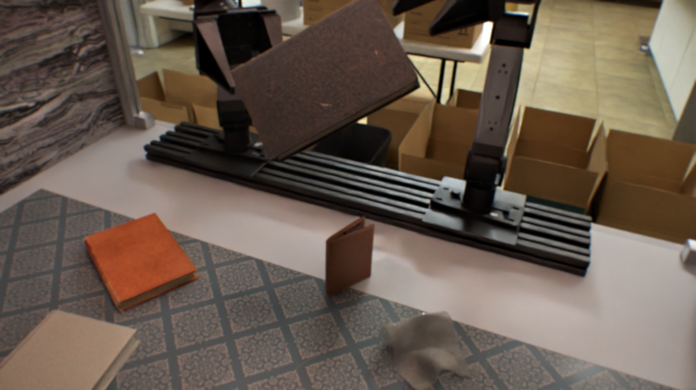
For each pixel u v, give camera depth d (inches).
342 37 23.45
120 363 30.29
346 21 23.48
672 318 34.84
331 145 90.94
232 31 26.31
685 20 135.92
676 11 148.11
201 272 37.42
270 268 38.02
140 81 98.72
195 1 29.91
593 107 139.41
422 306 35.28
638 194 64.66
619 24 215.97
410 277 37.69
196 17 25.52
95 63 51.20
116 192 45.85
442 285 37.08
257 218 43.22
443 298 35.98
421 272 38.18
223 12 26.03
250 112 24.08
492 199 40.80
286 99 23.75
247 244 40.32
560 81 155.34
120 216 42.81
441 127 89.25
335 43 23.50
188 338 32.28
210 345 31.88
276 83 23.93
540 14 224.79
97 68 51.59
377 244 40.79
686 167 75.89
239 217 43.26
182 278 36.00
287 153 24.59
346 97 23.16
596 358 31.86
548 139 82.23
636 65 171.01
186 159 47.61
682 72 127.91
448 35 85.93
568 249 38.50
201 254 39.09
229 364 30.74
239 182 47.27
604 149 69.25
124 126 56.86
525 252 39.35
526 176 68.69
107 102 53.91
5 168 44.69
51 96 47.36
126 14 164.62
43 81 46.19
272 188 46.04
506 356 31.82
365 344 32.34
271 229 42.01
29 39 43.88
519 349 32.31
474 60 84.39
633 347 32.65
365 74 23.08
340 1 89.87
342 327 33.46
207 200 45.22
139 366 30.37
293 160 48.41
